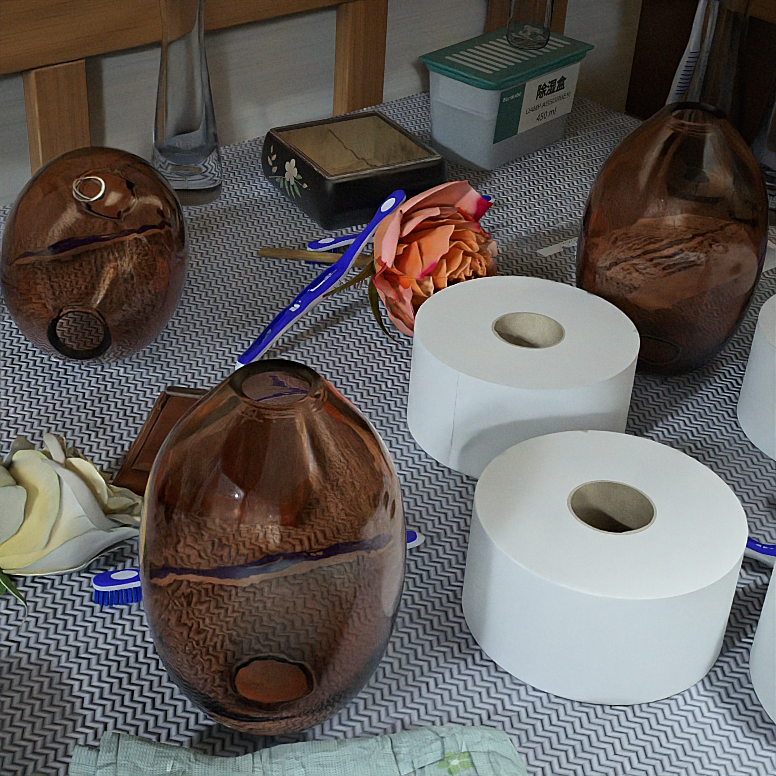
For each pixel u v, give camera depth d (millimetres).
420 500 871
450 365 866
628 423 955
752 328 1074
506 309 929
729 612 754
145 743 625
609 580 703
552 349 888
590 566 711
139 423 924
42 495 756
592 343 897
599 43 1774
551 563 712
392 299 1012
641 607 695
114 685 726
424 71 1590
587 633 707
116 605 776
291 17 1429
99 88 1316
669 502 759
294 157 1187
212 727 705
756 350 931
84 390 953
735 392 996
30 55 1170
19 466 771
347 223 1174
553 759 699
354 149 1277
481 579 745
